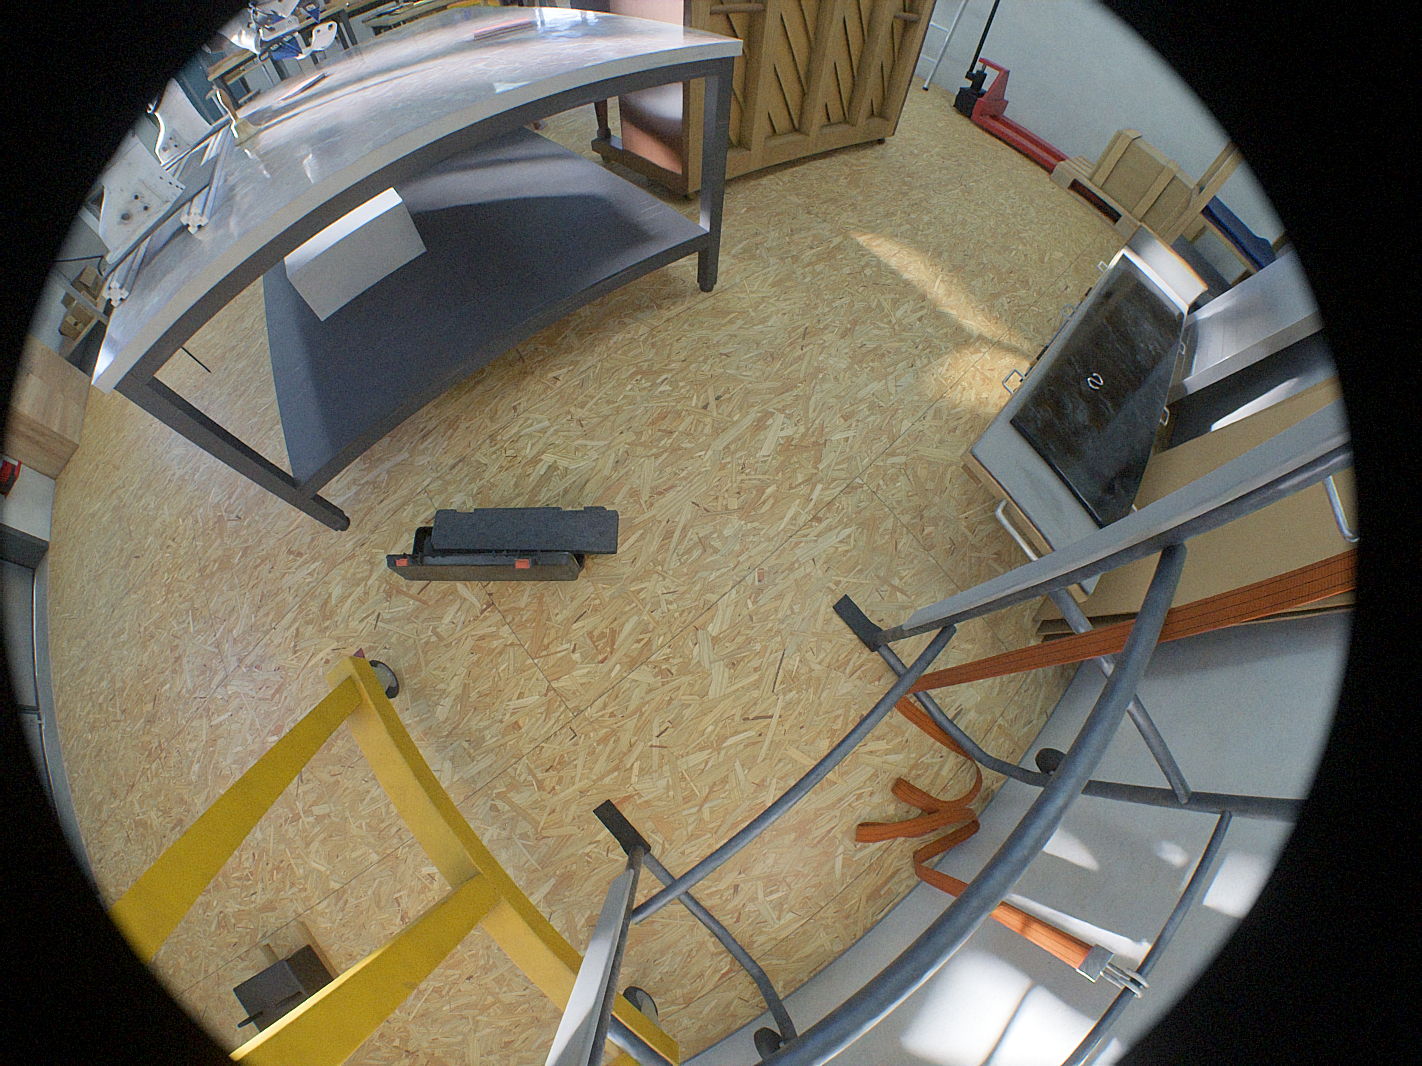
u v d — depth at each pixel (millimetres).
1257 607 156
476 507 1043
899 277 1322
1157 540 259
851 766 855
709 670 927
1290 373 568
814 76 1168
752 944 727
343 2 1924
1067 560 366
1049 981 328
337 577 984
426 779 687
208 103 2323
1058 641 393
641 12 804
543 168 1191
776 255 1334
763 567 996
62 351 1234
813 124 1364
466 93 482
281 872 721
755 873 784
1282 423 467
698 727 889
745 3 819
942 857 773
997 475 707
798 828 815
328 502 951
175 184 404
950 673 622
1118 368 796
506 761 860
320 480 848
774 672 924
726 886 776
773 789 845
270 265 452
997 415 765
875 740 872
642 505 1042
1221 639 491
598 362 1176
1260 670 366
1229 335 757
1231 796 253
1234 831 257
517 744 873
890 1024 453
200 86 2086
